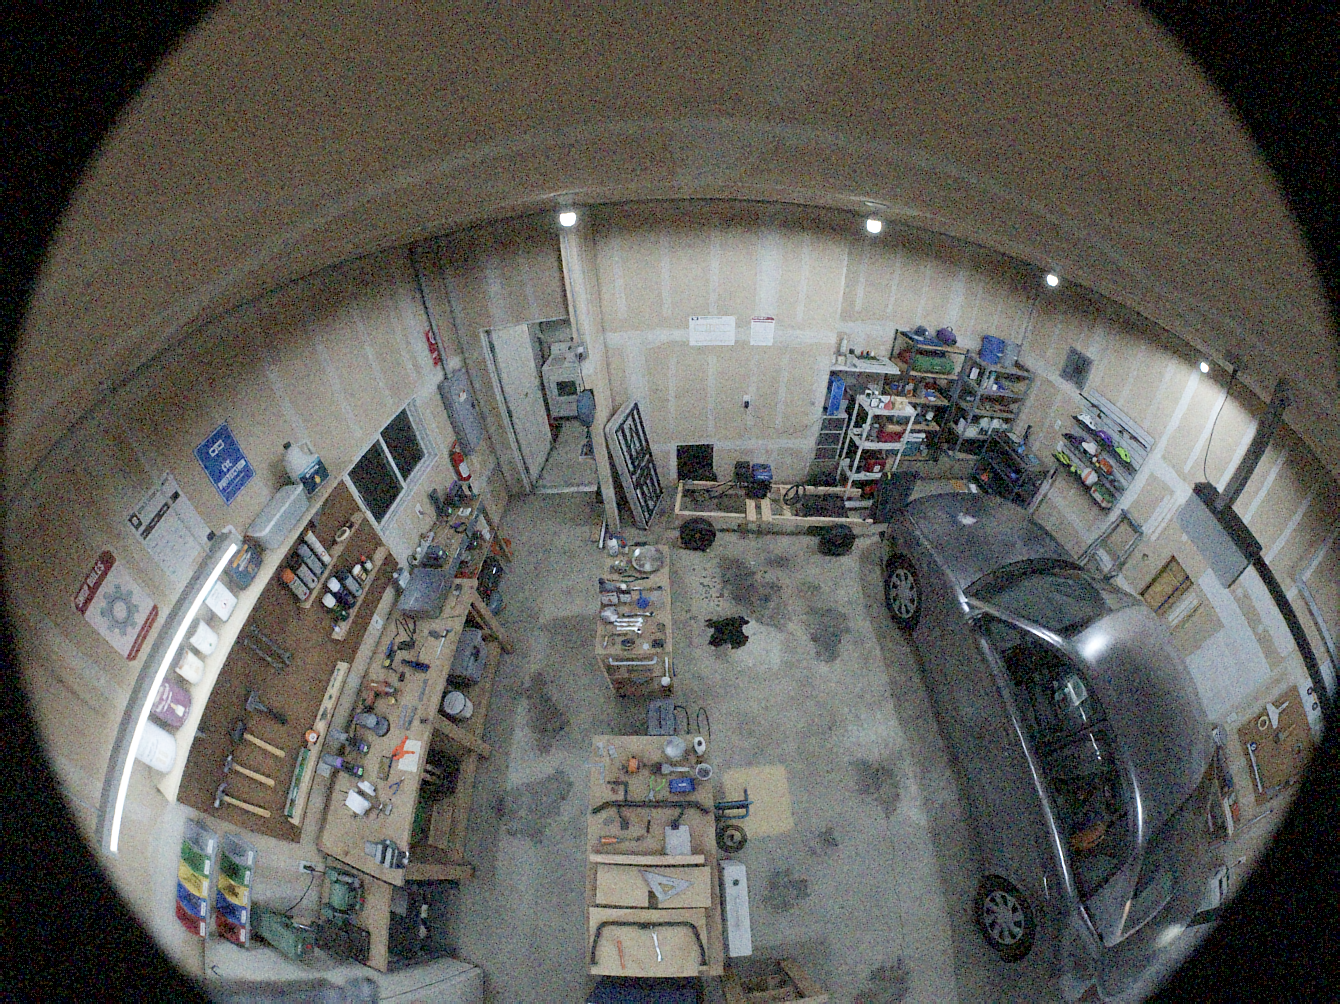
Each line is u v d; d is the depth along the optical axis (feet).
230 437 3.222
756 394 12.238
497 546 12.642
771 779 7.116
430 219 3.697
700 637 10.030
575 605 10.857
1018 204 1.528
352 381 6.042
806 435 13.352
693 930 3.353
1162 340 5.000
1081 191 0.723
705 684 9.004
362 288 5.845
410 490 8.444
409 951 2.744
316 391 5.060
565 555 12.322
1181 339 4.244
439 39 0.305
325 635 5.019
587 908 3.663
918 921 3.992
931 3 0.186
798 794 6.792
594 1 0.313
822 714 8.190
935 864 4.925
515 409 13.007
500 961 3.690
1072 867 2.245
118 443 1.234
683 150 2.010
